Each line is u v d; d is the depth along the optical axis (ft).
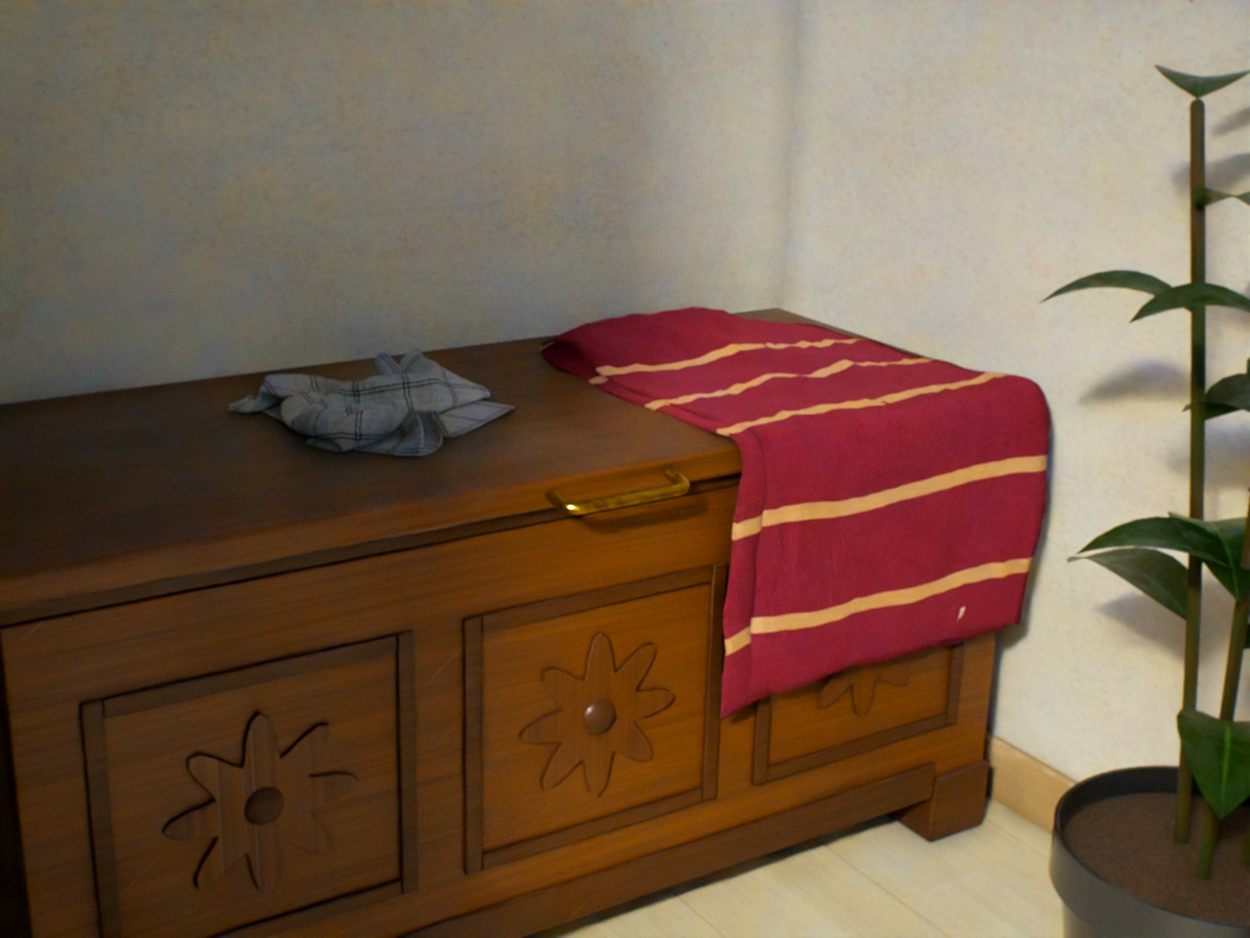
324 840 4.436
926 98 5.950
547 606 4.620
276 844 4.357
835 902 5.477
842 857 5.743
